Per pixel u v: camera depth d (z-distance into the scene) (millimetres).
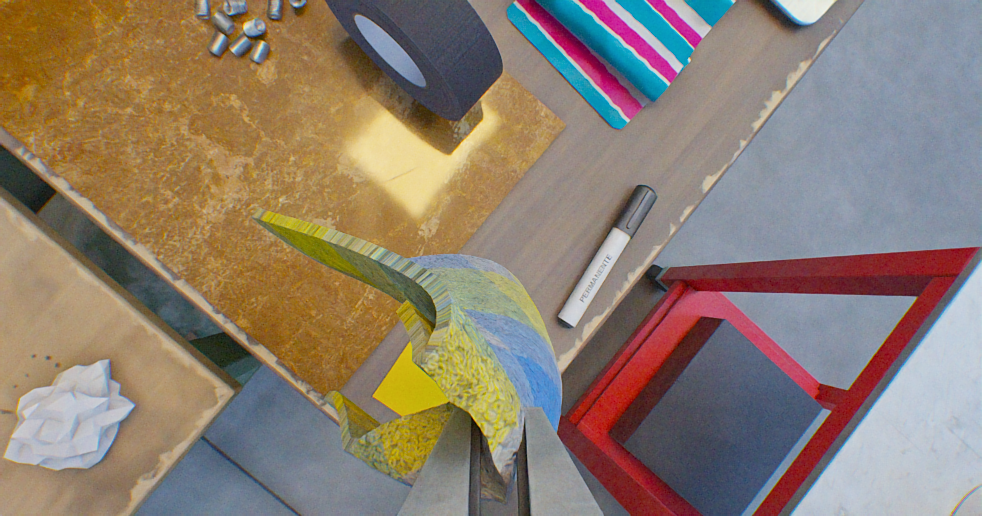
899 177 1580
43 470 530
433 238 553
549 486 130
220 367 614
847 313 1554
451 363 132
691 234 1508
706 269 1209
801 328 1537
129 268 1069
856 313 1557
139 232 523
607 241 561
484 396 136
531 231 567
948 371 601
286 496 1380
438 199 554
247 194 534
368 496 1401
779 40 601
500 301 257
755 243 1528
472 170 559
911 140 1586
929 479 596
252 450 1373
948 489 598
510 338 216
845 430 599
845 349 1551
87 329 537
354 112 547
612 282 575
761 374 1183
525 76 569
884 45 1583
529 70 570
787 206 1540
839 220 1557
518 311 261
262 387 1379
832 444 600
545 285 567
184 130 529
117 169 522
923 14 1599
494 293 265
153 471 541
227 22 524
